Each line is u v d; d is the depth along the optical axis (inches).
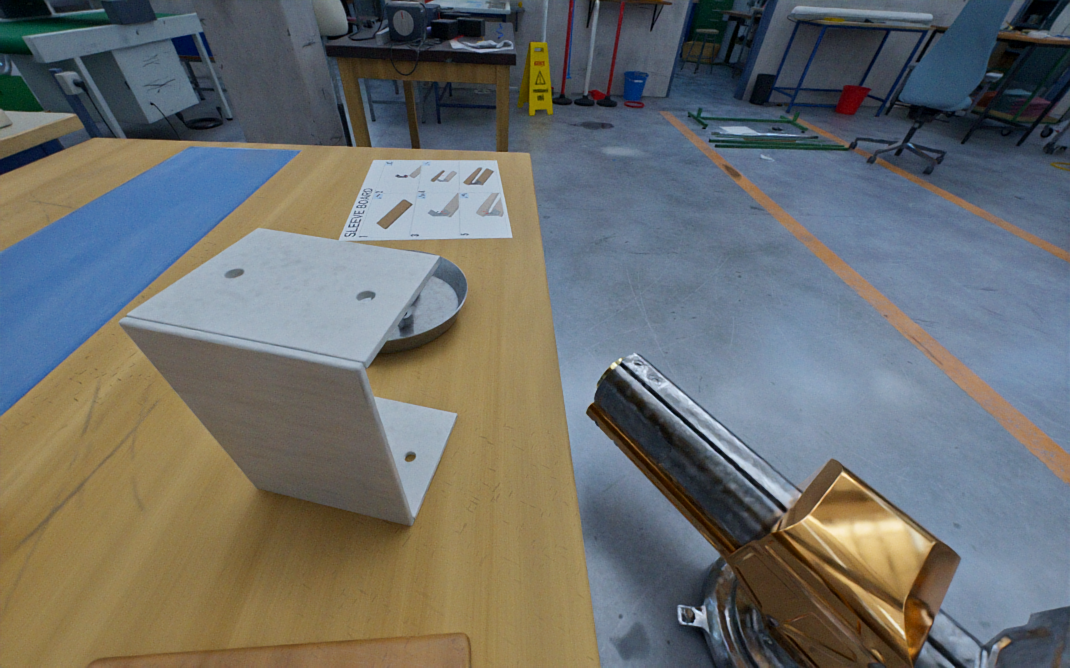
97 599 7.32
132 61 103.10
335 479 7.68
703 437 32.45
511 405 11.01
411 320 13.08
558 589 7.77
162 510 8.54
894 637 22.10
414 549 8.19
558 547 8.34
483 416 10.70
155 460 9.37
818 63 191.90
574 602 7.62
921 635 22.48
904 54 190.59
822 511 25.83
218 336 5.53
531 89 157.72
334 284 6.53
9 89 78.78
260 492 8.92
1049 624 21.55
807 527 25.19
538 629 7.28
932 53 119.72
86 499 8.63
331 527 8.43
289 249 7.26
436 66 60.55
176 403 10.57
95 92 92.88
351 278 6.68
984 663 22.75
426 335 12.06
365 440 6.40
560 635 7.23
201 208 18.67
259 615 7.25
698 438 32.37
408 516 8.18
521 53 185.37
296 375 5.58
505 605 7.53
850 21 169.38
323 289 6.42
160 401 10.60
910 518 26.33
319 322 5.83
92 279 14.32
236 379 6.00
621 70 191.18
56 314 12.88
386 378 11.53
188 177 21.18
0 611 7.13
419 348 12.50
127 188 19.88
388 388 11.26
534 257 16.80
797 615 28.04
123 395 10.69
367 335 5.67
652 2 165.41
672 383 36.31
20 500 8.56
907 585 23.17
